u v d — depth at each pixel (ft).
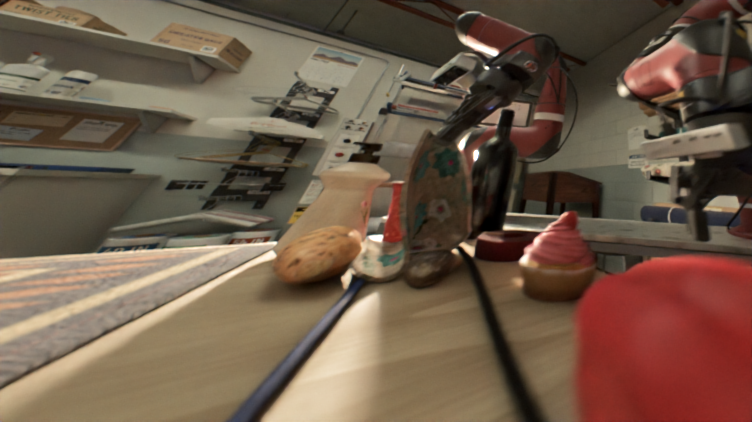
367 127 5.210
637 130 6.943
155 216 4.067
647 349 0.177
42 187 2.896
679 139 0.662
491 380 0.329
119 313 0.433
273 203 4.862
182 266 0.674
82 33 3.873
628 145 7.035
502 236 1.025
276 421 0.263
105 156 3.974
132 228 3.424
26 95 3.441
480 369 0.348
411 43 9.886
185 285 0.554
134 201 3.999
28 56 3.859
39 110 3.760
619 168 7.025
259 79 5.296
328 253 0.603
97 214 3.557
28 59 3.599
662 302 0.212
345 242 0.664
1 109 3.596
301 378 0.322
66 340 0.359
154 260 0.716
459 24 1.389
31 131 3.672
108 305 0.460
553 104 2.619
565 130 10.433
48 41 3.998
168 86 4.560
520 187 12.269
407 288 0.612
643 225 2.143
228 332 0.414
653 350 0.174
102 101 3.755
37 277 0.574
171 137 4.403
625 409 0.170
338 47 6.300
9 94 3.421
